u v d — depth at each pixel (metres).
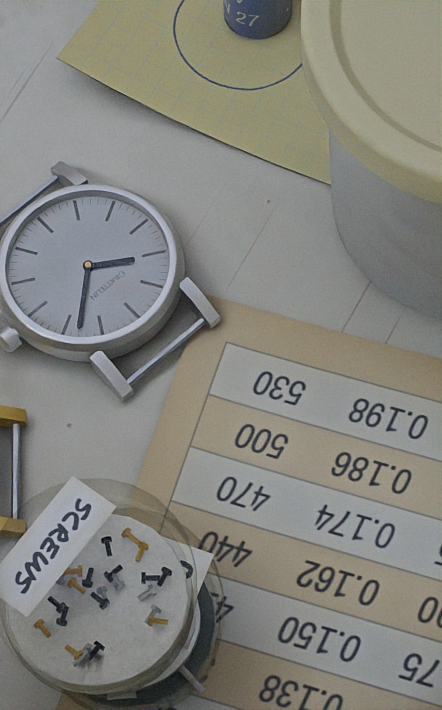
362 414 0.412
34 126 0.442
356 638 0.393
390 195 0.381
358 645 0.393
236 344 0.418
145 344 0.420
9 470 0.410
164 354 0.415
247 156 0.437
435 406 0.412
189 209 0.433
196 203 0.433
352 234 0.414
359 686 0.390
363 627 0.394
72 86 0.446
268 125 0.439
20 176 0.437
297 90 0.443
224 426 0.411
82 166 0.438
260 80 0.444
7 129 0.442
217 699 0.390
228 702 0.389
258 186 0.434
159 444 0.409
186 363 0.417
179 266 0.417
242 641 0.394
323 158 0.436
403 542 0.401
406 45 0.370
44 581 0.361
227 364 0.417
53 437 0.413
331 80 0.366
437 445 0.409
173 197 0.434
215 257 0.428
